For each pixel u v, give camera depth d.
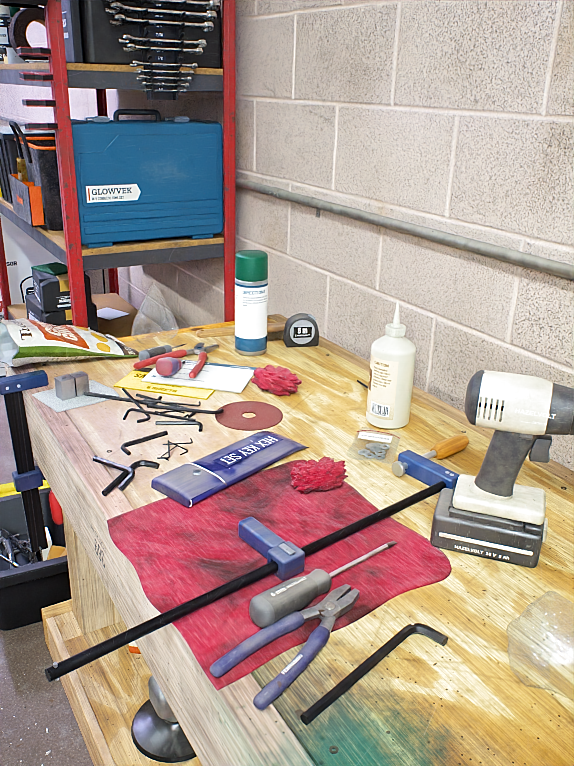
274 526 0.907
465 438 1.101
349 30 1.608
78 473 1.022
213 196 2.101
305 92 1.799
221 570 0.822
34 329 1.338
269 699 0.640
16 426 1.304
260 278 1.409
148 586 0.793
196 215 2.099
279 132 1.936
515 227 1.302
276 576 0.815
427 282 1.531
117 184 1.948
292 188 1.930
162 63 1.859
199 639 0.719
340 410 1.237
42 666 1.878
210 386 1.303
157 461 1.055
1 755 1.629
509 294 1.341
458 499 0.845
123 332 2.767
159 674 0.830
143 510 0.931
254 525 0.862
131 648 1.377
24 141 2.156
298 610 0.751
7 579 1.875
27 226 2.393
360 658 0.703
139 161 1.956
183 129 1.991
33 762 1.615
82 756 1.633
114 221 1.982
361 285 1.742
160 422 1.164
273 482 1.006
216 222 2.135
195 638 0.721
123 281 3.333
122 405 1.232
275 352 1.494
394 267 1.617
